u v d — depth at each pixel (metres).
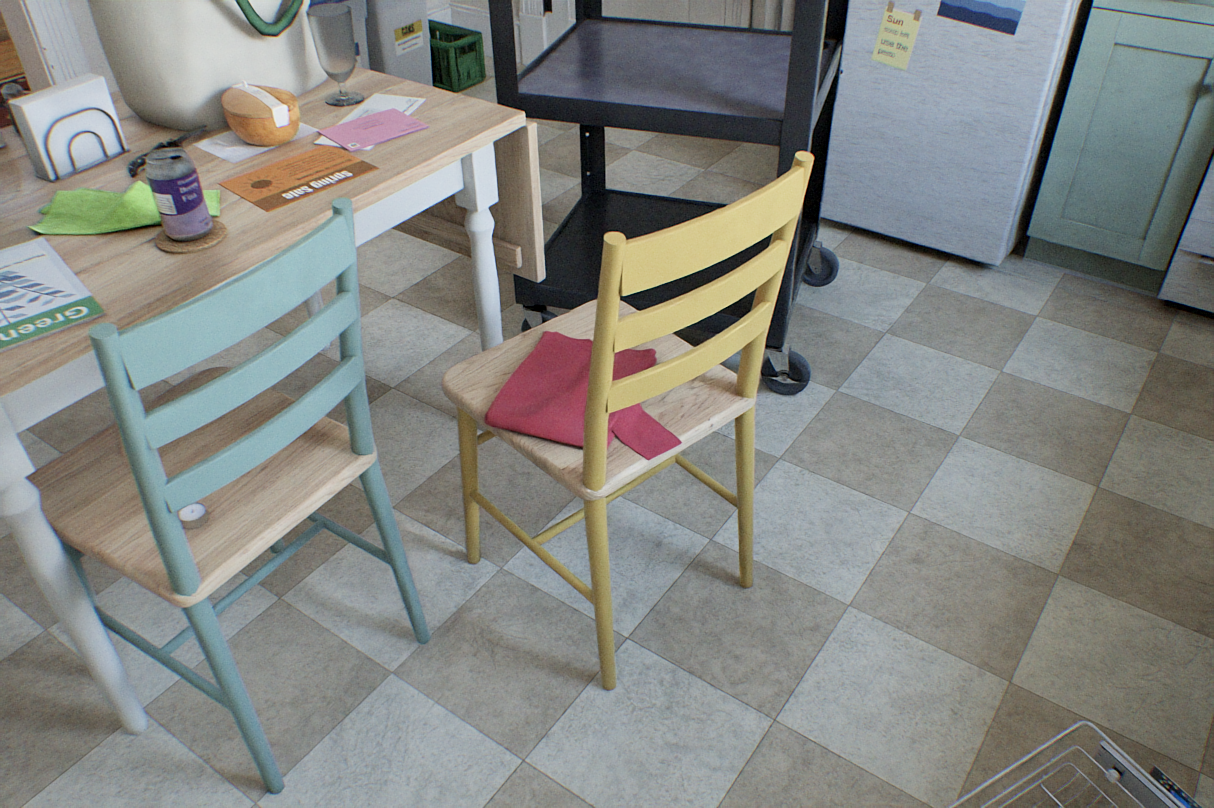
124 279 1.335
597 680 1.700
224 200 1.521
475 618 1.812
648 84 2.116
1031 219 2.674
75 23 3.014
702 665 1.721
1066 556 1.912
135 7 1.622
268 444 1.258
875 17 2.548
